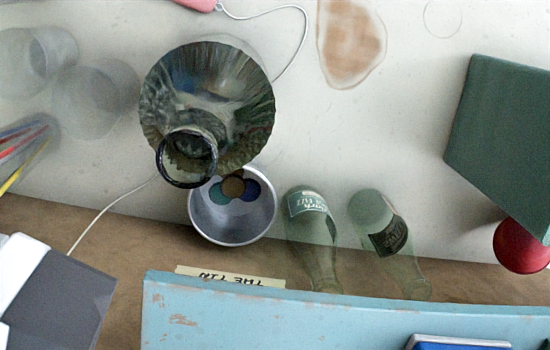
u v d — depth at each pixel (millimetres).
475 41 536
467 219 623
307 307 289
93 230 520
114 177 562
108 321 376
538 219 373
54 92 518
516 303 542
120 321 380
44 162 547
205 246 546
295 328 295
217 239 523
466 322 307
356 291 514
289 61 530
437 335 309
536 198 382
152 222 574
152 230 554
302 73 536
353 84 545
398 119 564
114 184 565
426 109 562
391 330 303
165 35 508
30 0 476
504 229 578
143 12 496
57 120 530
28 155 542
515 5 522
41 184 557
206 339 293
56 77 512
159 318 285
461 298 536
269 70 532
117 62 513
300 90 543
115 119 536
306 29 516
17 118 524
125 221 560
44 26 489
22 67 503
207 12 492
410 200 604
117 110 533
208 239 517
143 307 281
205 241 558
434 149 582
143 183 567
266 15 509
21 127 476
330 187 588
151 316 284
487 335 315
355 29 521
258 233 526
